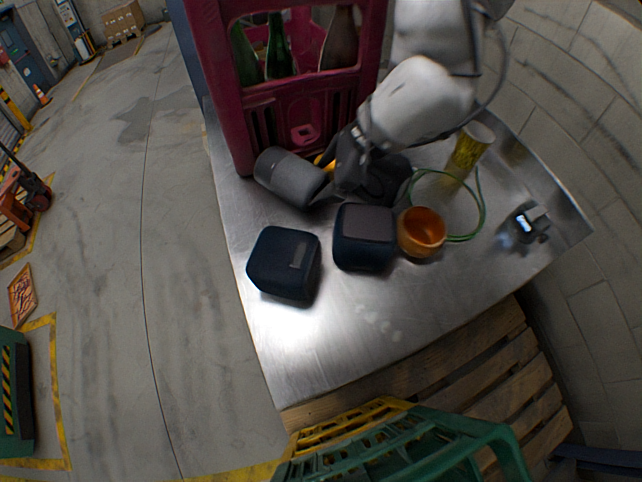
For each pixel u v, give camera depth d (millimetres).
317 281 399
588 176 585
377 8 281
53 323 1080
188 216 1431
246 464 841
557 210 431
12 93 1897
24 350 901
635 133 367
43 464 655
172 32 3633
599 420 592
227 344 1095
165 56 2869
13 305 1103
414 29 189
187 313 1159
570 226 407
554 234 439
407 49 431
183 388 988
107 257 1302
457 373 1013
